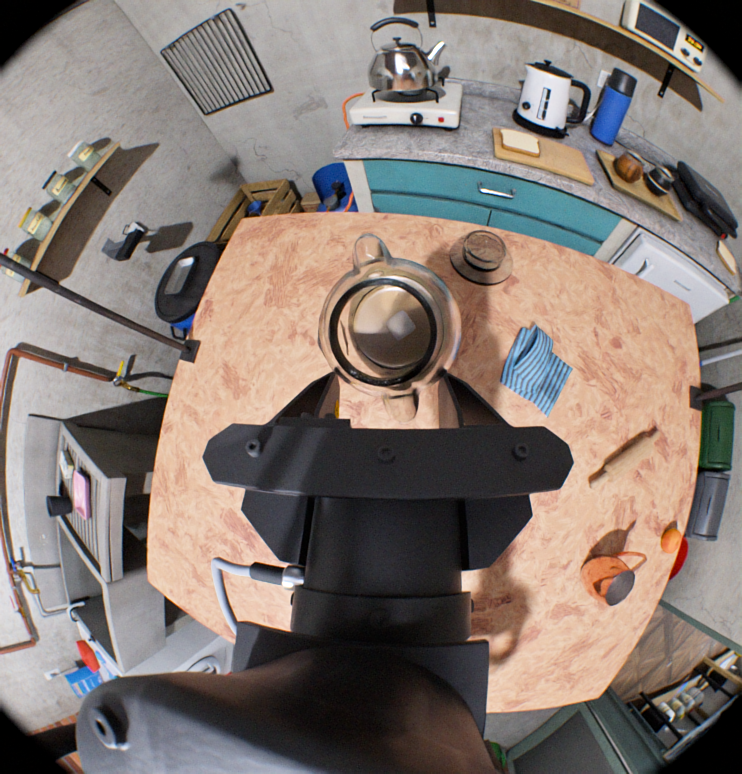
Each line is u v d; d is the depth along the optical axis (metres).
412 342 0.158
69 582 0.543
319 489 0.066
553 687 0.292
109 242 0.689
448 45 0.374
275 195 1.111
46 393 0.574
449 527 0.079
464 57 0.406
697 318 0.465
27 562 0.372
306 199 1.287
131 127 0.492
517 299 0.516
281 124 0.855
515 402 0.479
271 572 0.088
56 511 0.500
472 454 0.069
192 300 0.892
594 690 0.242
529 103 0.387
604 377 0.445
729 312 0.522
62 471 0.627
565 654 0.320
